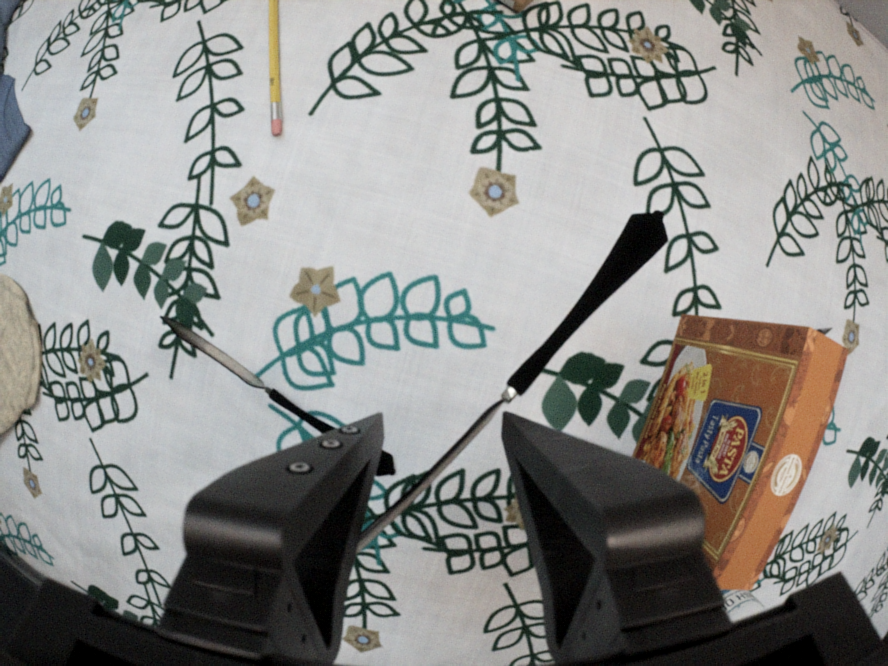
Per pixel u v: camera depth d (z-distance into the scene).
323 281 0.283
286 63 0.274
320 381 0.286
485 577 0.295
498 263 0.283
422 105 0.276
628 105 0.277
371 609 0.297
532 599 0.297
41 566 0.297
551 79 0.276
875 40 0.269
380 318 0.284
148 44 0.270
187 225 0.280
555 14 0.272
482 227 0.281
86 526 0.293
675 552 0.064
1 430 0.275
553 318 0.285
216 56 0.272
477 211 0.281
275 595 0.060
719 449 0.199
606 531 0.065
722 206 0.281
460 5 0.272
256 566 0.065
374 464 0.131
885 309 0.287
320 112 0.276
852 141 0.277
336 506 0.112
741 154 0.279
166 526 0.292
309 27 0.272
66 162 0.275
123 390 0.286
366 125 0.277
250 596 0.059
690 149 0.279
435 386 0.287
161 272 0.281
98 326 0.283
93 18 0.266
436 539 0.293
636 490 0.074
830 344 0.158
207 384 0.286
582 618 0.071
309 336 0.285
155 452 0.289
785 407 0.160
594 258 0.283
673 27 0.273
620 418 0.289
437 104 0.276
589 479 0.082
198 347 0.260
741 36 0.272
